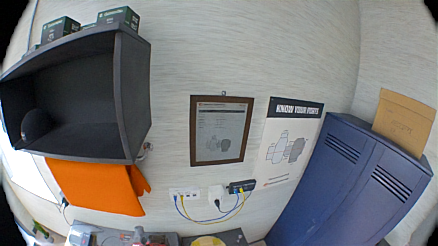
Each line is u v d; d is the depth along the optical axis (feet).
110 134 1.119
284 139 2.370
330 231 1.915
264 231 4.163
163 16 1.157
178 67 1.458
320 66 2.047
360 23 1.968
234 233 3.084
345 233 1.543
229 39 1.493
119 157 0.846
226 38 1.479
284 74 1.894
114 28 0.474
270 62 1.759
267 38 1.610
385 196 1.016
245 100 1.803
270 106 2.009
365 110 2.466
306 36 1.744
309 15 1.601
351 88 2.630
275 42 1.661
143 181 1.565
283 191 3.171
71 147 0.743
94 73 1.086
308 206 2.733
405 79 1.180
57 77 0.825
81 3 0.602
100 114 1.289
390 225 0.701
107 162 0.799
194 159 1.918
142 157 1.434
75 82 0.999
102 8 0.806
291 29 1.637
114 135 1.118
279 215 3.852
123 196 1.406
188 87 1.584
